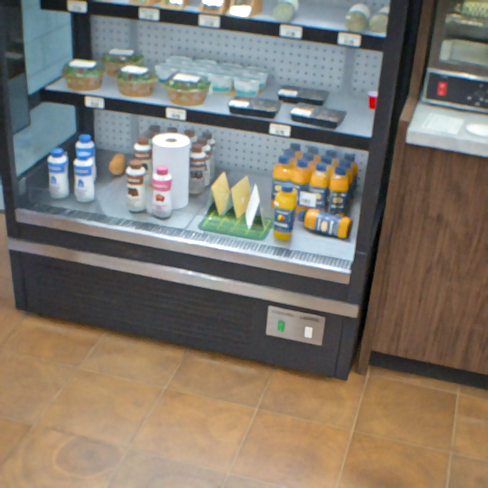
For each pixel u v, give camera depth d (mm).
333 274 2531
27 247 2793
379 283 2627
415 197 2439
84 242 2739
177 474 2398
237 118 2567
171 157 2713
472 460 2518
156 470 2406
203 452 2482
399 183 2438
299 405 2693
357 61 2771
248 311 2709
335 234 2704
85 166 2752
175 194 2797
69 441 2486
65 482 2343
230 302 2707
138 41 2949
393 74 2136
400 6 2032
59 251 2764
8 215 2754
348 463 2478
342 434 2586
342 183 2733
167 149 2697
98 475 2375
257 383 2776
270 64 2863
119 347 2900
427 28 2375
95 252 2749
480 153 2281
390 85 2155
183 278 2683
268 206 2892
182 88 2611
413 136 2310
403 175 2411
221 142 3087
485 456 2536
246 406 2675
